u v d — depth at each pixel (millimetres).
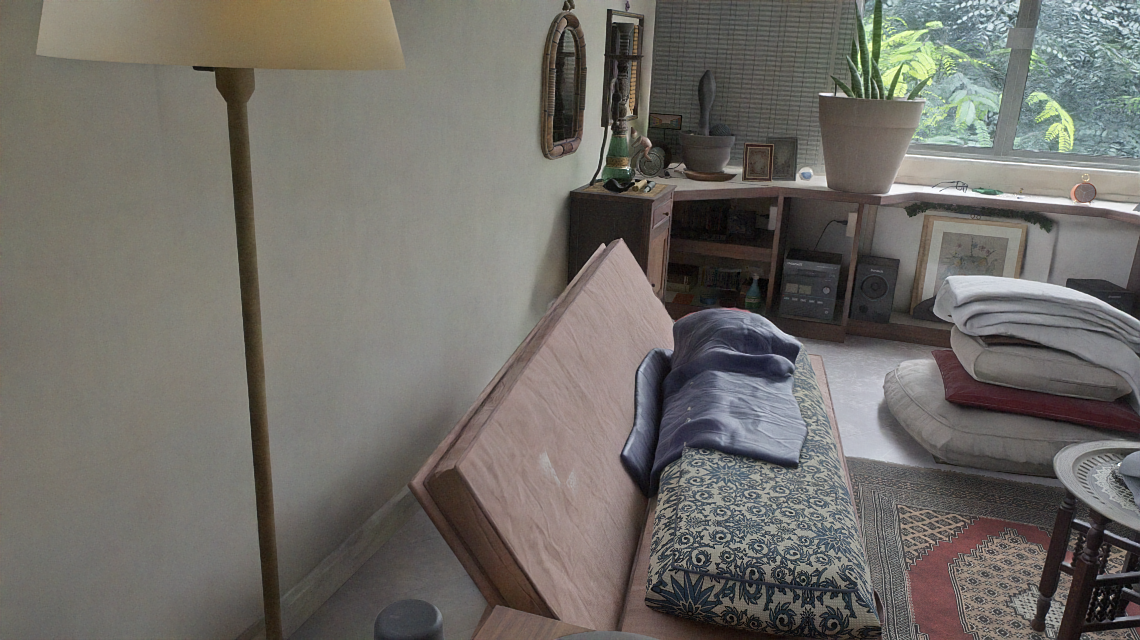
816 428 2079
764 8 4342
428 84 2356
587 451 1858
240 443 1809
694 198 3984
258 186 1750
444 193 2537
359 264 2151
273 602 1173
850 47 4297
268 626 1184
